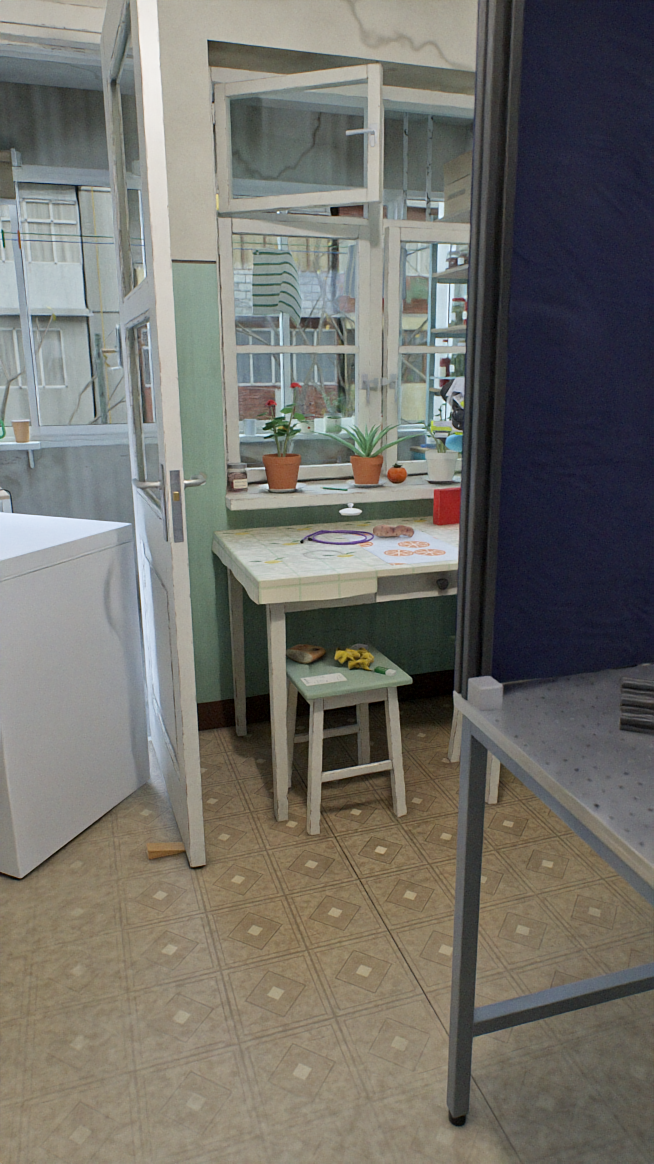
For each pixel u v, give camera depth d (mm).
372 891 1942
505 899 1907
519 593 1152
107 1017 1566
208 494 2623
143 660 3533
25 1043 1506
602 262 1055
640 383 1122
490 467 1041
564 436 1104
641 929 1799
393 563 2165
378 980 1656
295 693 2337
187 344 2482
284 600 2037
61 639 2033
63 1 2154
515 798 2360
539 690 1154
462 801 1181
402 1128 1330
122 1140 1312
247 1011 1578
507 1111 1358
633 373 1114
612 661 1233
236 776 2504
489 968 1687
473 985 1260
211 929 1813
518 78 920
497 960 1710
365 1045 1496
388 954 1731
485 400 1011
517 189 998
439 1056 1470
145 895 1934
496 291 987
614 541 1175
